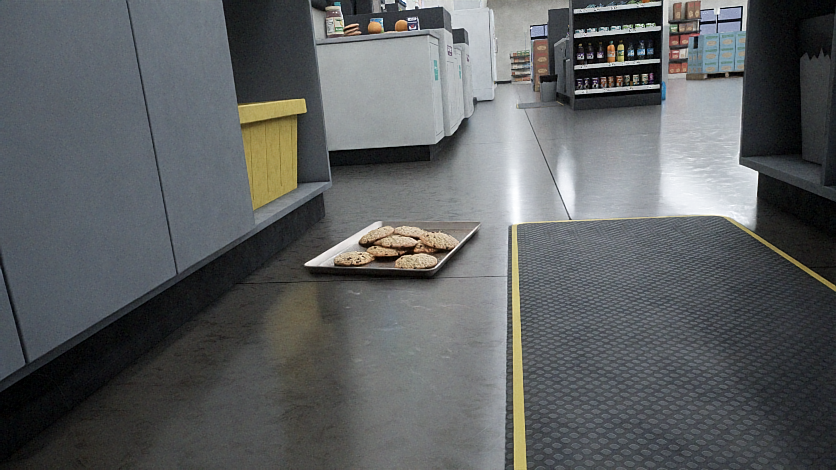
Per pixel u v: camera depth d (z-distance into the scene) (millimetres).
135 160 974
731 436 681
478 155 3410
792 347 876
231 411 843
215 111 1243
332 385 894
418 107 3264
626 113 5579
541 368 872
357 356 984
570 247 1457
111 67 925
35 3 782
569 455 670
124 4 962
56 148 807
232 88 1323
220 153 1257
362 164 3409
